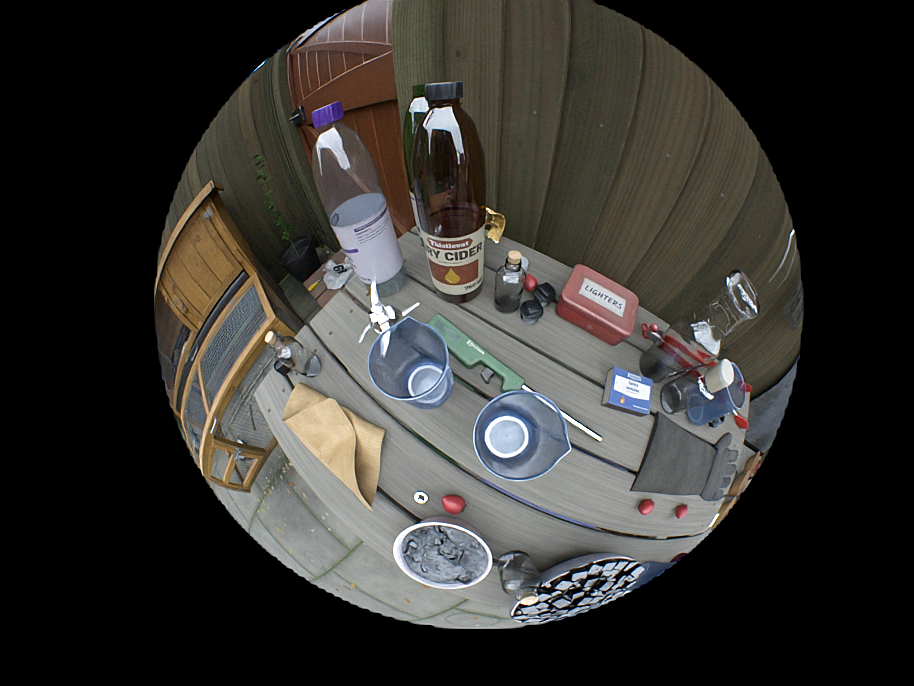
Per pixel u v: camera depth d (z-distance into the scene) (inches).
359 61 10.89
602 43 3.81
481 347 10.94
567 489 7.48
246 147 22.06
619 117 6.88
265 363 37.49
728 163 4.12
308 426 7.53
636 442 8.37
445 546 5.17
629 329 10.28
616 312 10.94
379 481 7.61
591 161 9.84
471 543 5.19
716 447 6.43
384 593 10.99
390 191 25.93
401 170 21.91
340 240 9.41
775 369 5.39
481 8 3.93
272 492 20.23
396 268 12.30
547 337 12.03
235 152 19.69
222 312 22.78
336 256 48.05
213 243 16.90
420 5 3.46
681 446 7.45
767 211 3.13
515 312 12.93
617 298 11.47
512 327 12.38
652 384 9.38
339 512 6.21
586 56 5.09
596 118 7.76
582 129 8.78
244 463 21.49
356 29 6.42
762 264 5.18
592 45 4.27
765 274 5.14
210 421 11.71
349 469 6.77
